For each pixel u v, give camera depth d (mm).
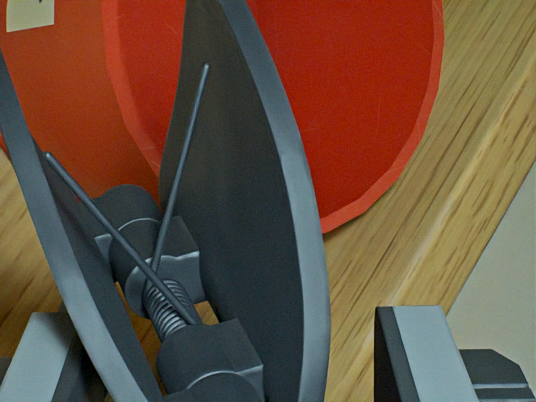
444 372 141
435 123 356
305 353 139
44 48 296
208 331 156
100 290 152
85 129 294
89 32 281
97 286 152
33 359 146
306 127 350
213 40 160
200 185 173
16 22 304
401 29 333
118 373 135
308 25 356
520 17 362
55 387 139
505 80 349
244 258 157
